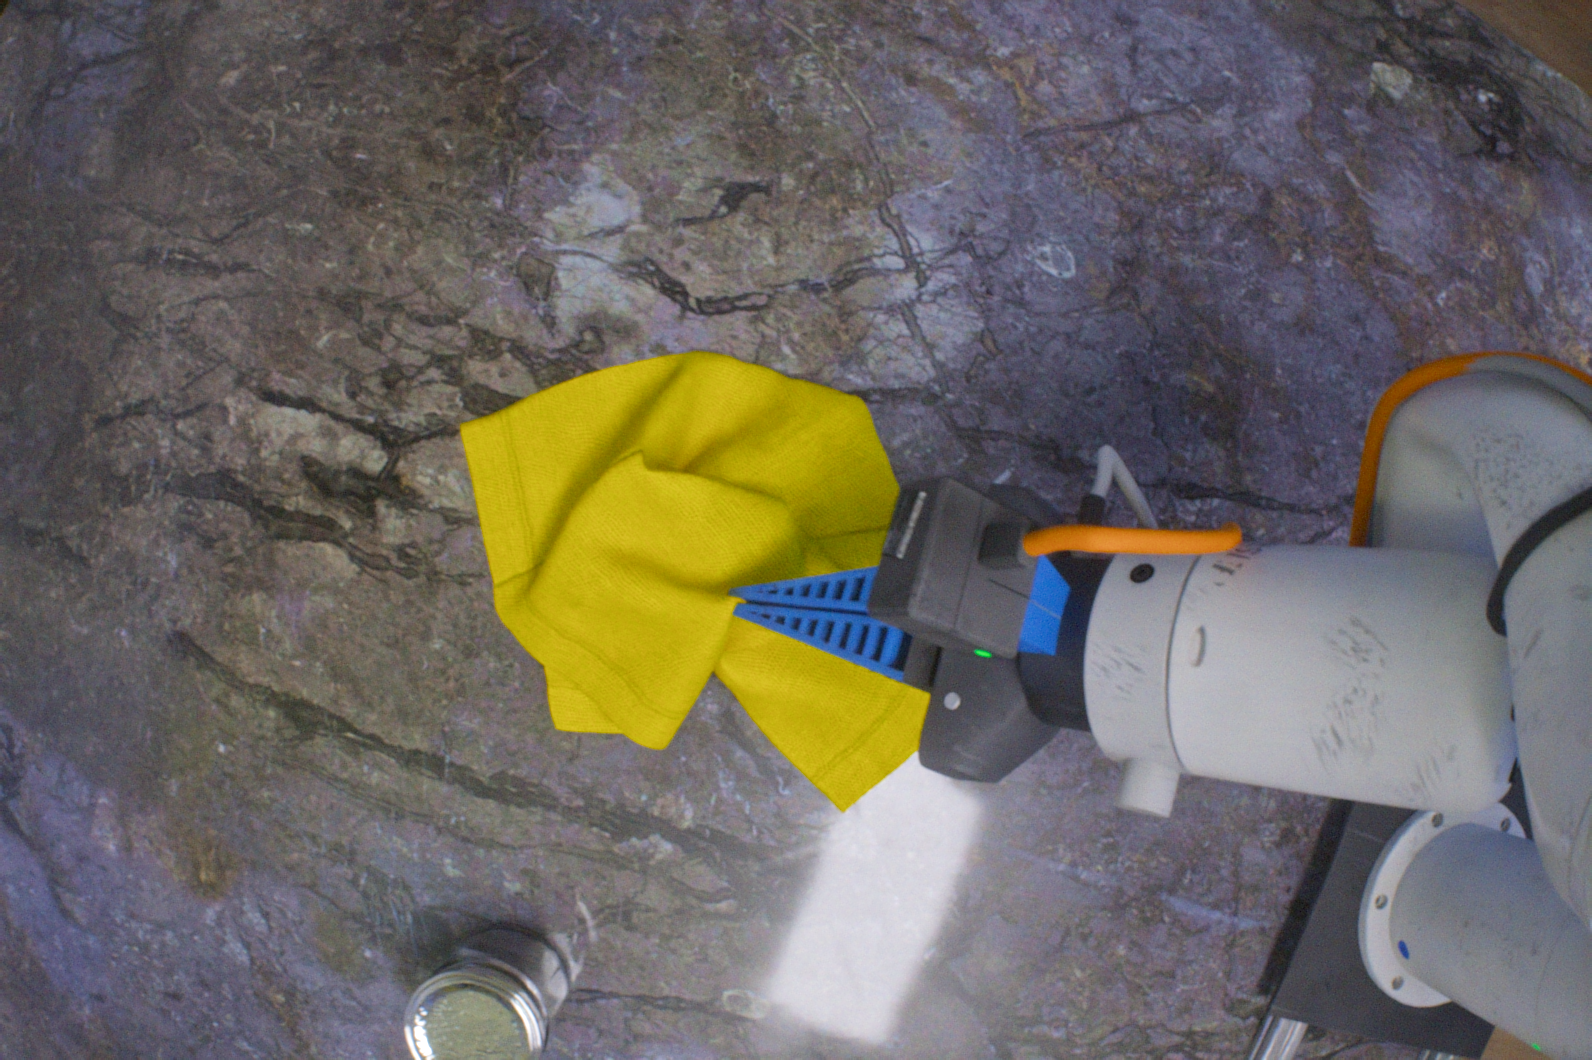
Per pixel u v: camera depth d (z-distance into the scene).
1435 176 0.561
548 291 0.556
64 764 0.546
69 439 0.552
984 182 0.559
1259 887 0.546
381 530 0.551
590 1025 0.543
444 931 0.544
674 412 0.518
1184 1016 0.544
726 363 0.543
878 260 0.557
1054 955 0.545
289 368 0.554
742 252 0.557
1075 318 0.557
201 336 0.554
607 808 0.547
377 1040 0.541
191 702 0.547
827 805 0.547
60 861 0.543
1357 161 0.561
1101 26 0.563
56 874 0.543
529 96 0.560
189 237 0.557
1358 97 0.563
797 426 0.528
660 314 0.556
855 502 0.545
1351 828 0.521
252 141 0.559
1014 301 0.557
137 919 0.543
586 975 0.544
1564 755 0.190
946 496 0.304
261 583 0.550
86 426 0.553
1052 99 0.561
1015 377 0.555
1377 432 0.306
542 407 0.549
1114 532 0.272
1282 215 0.560
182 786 0.546
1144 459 0.554
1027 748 0.374
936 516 0.303
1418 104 0.563
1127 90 0.562
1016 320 0.556
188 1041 0.540
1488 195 0.561
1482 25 0.566
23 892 0.542
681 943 0.545
